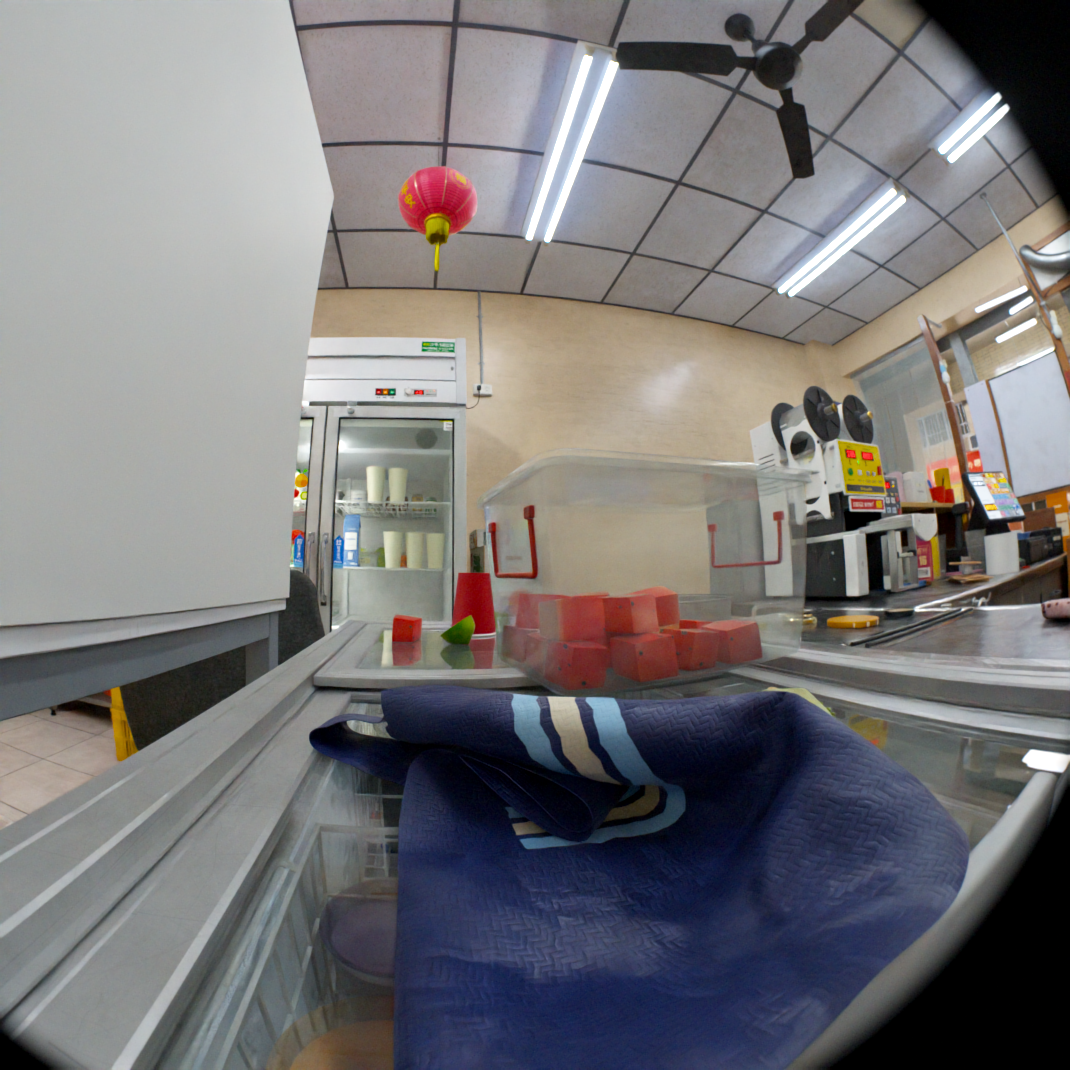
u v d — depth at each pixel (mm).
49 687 212
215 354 440
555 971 77
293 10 935
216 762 188
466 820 176
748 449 2790
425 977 74
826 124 1085
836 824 72
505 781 181
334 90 1340
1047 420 905
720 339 2954
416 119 1523
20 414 187
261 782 199
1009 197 750
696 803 146
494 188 1940
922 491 1141
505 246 2399
